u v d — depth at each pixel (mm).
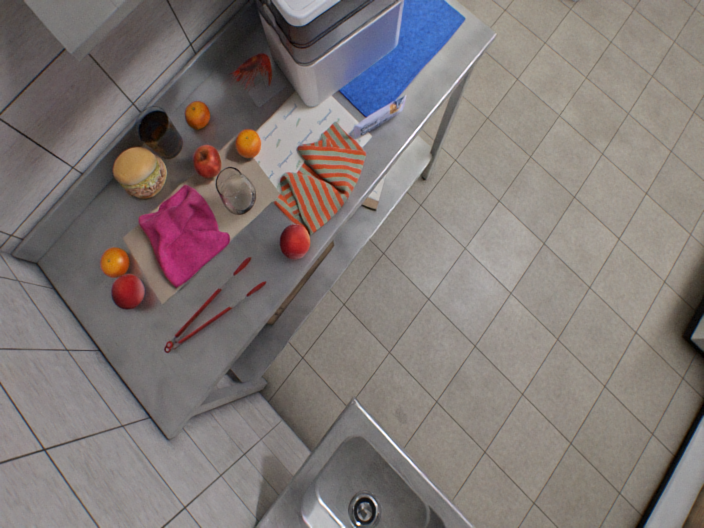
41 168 782
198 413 979
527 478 1615
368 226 1599
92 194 922
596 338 1735
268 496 1010
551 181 1897
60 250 909
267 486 1051
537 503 1593
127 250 908
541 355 1722
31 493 468
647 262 1808
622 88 2008
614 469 1617
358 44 889
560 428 1656
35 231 847
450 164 1918
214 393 1087
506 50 2057
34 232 846
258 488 999
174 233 884
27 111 689
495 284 1792
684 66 2038
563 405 1676
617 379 1696
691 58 2049
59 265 901
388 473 958
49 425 577
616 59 2046
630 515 1577
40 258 902
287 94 991
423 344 1738
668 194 1880
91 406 696
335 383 1706
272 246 907
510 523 1579
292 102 985
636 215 1858
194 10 859
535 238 1836
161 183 914
